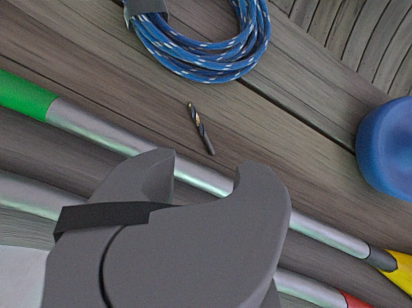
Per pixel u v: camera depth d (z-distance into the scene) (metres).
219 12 0.351
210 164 0.331
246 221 0.082
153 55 0.297
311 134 0.403
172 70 0.306
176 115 0.317
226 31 0.353
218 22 0.349
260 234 0.076
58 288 0.055
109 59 0.290
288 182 0.379
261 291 0.060
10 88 0.226
